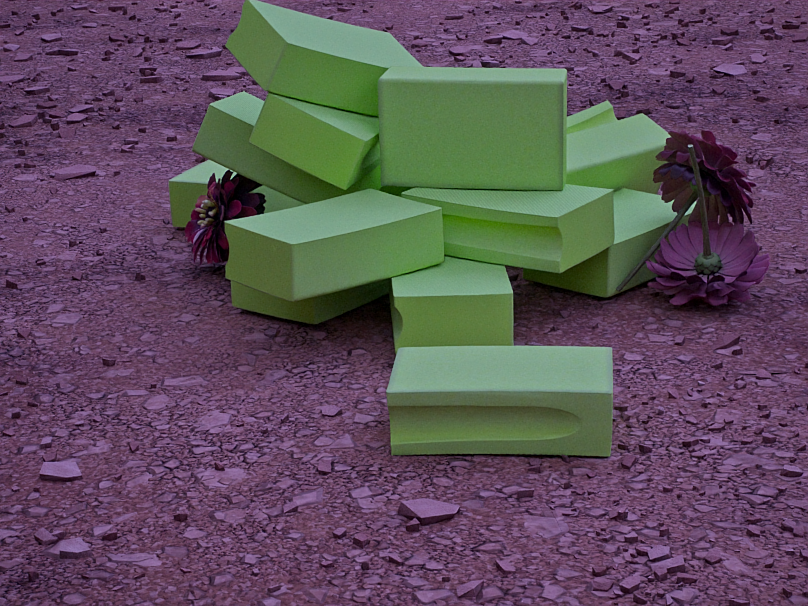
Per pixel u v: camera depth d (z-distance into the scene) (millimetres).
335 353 1266
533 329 1298
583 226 1291
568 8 2432
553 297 1359
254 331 1313
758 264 1328
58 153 1807
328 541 1003
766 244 1457
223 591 953
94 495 1066
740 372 1206
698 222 1348
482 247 1303
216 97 1995
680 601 924
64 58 2236
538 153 1318
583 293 1364
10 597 956
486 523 1014
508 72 1329
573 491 1046
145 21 2440
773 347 1249
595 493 1045
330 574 967
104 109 1978
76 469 1094
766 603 923
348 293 1335
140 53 2237
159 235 1534
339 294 1327
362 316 1335
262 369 1242
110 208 1621
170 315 1350
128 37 2315
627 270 1351
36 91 2054
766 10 2354
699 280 1301
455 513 1019
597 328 1297
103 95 2041
